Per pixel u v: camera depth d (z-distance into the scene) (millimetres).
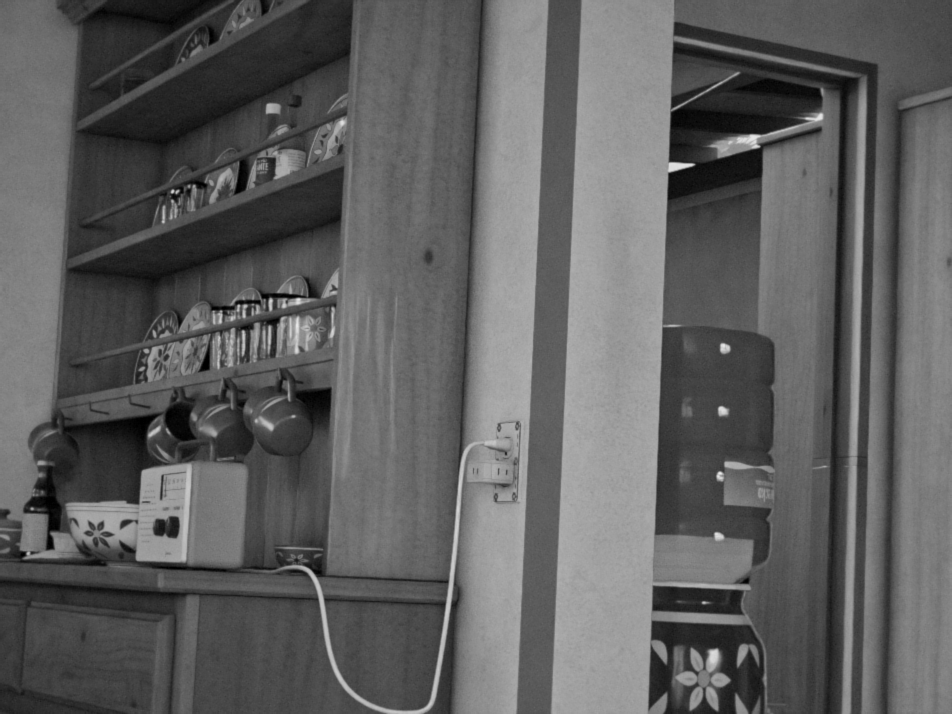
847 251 4409
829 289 4432
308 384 2929
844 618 4299
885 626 4316
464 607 2878
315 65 3453
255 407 2928
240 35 3306
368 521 2836
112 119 3943
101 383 4054
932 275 4278
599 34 2760
